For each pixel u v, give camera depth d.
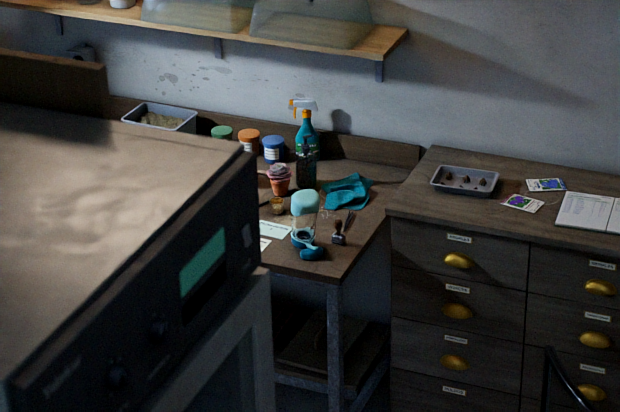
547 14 4.160
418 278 4.235
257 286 2.596
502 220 4.068
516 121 4.368
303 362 4.627
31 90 2.681
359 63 4.498
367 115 4.578
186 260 2.308
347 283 4.937
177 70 4.801
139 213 2.300
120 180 2.407
